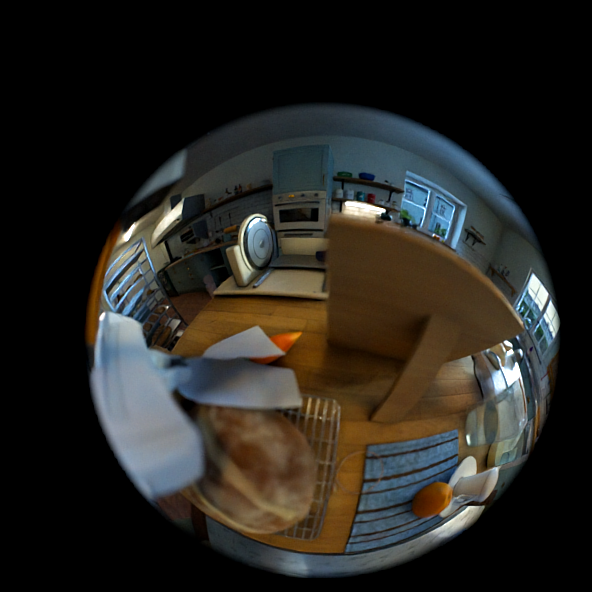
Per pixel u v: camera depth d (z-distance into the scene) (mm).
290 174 652
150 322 629
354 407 197
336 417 187
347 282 96
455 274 52
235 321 307
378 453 146
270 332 288
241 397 117
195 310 1722
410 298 90
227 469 55
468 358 258
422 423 171
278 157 434
